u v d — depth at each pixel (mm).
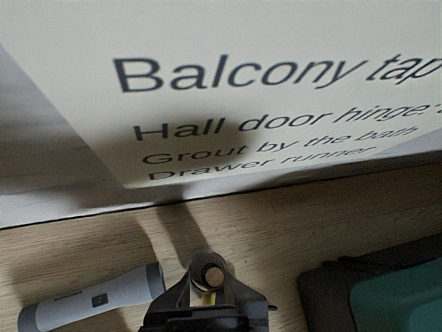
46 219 290
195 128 100
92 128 84
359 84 87
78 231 301
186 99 77
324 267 334
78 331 278
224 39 55
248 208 348
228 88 75
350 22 56
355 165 303
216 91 75
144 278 271
